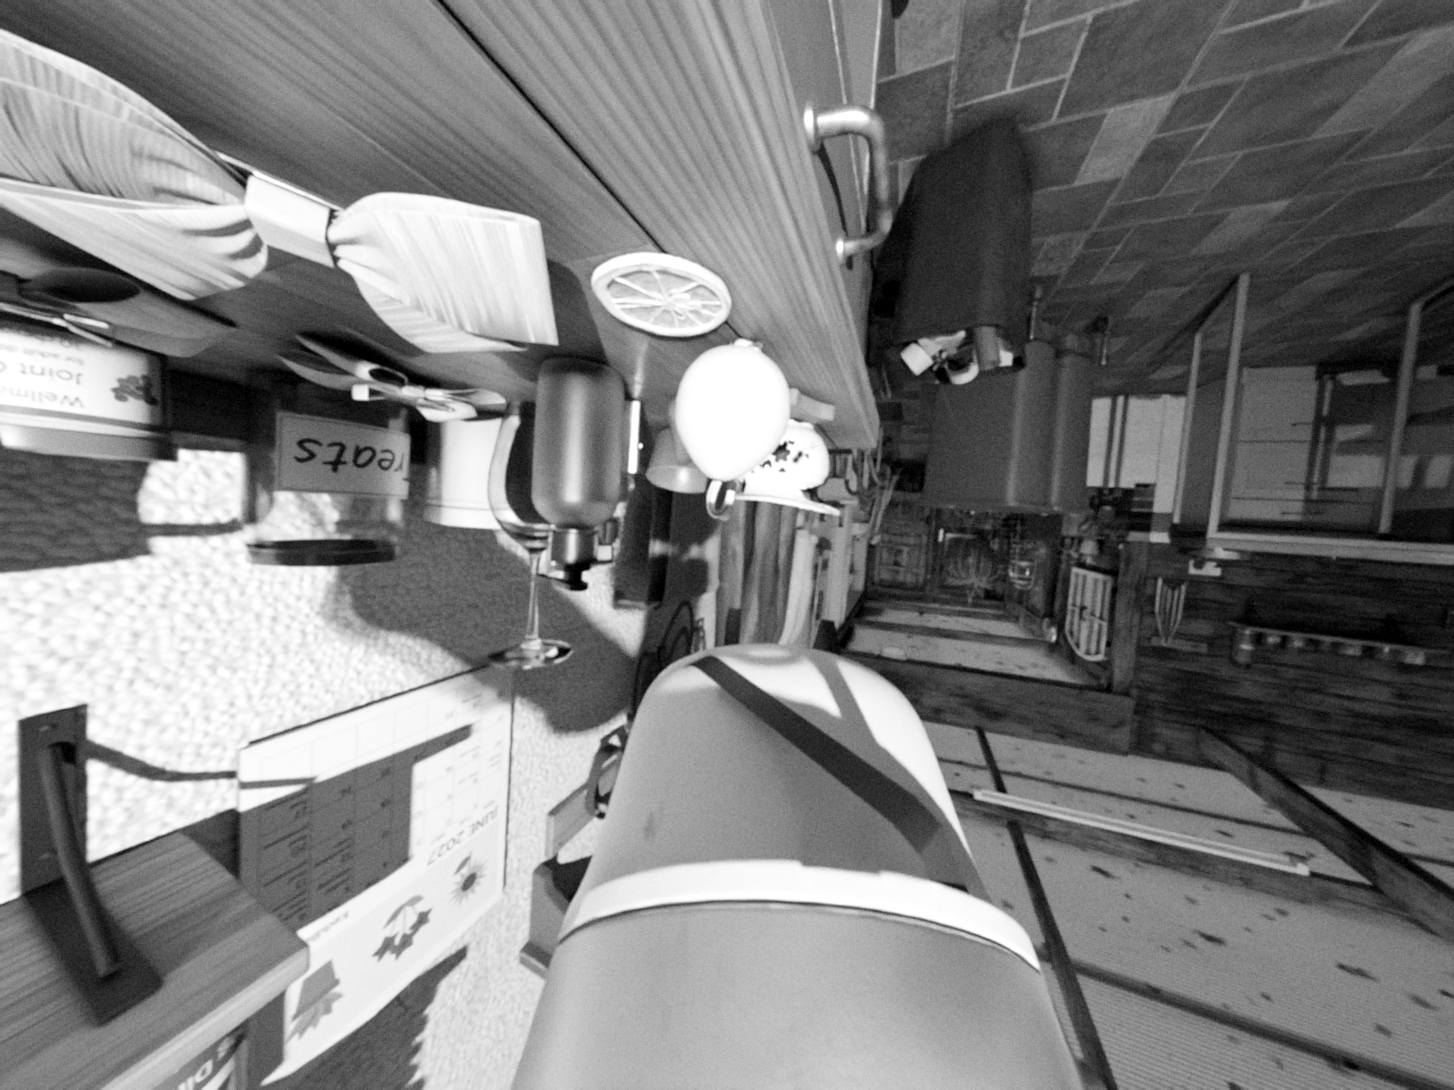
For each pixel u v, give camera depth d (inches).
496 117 3.45
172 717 13.59
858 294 16.33
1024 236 42.19
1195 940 60.18
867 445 16.96
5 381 8.15
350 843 18.01
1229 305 64.73
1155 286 61.25
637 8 2.63
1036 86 35.04
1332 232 48.64
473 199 4.43
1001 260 37.46
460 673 22.50
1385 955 58.34
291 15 2.80
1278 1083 44.74
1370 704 92.47
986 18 30.58
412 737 20.00
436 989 22.75
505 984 27.08
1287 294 60.95
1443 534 52.73
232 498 14.40
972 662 141.58
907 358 45.46
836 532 164.85
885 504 240.48
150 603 13.00
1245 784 88.39
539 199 4.36
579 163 3.89
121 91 3.09
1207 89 34.35
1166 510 105.25
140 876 12.17
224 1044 10.20
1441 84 32.82
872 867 2.40
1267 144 38.65
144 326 7.07
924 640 166.80
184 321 7.17
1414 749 90.13
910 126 39.33
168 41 3.03
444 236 4.03
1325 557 91.54
